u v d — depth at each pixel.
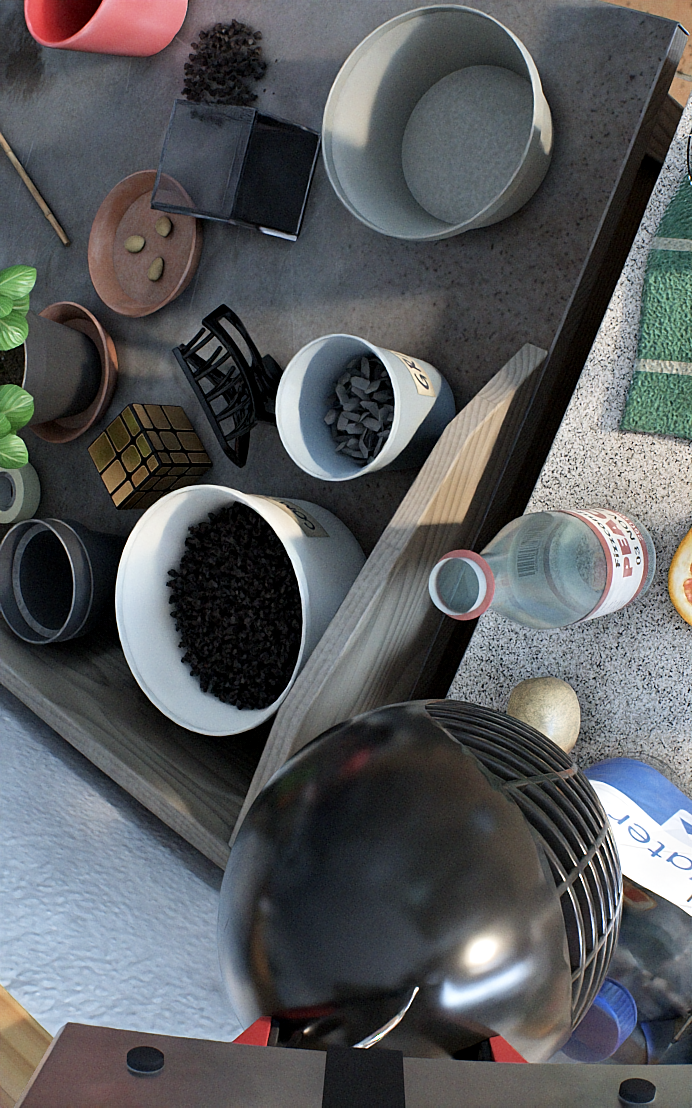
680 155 0.595
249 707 0.762
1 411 0.784
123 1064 0.168
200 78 0.829
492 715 0.315
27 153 0.953
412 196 0.733
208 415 0.778
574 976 0.254
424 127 0.726
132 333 0.886
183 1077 0.166
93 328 0.905
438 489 0.657
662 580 0.617
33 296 0.952
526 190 0.667
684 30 0.638
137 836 0.735
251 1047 0.179
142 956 0.624
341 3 0.761
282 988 0.235
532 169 0.650
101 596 0.816
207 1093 0.162
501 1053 0.225
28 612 0.848
